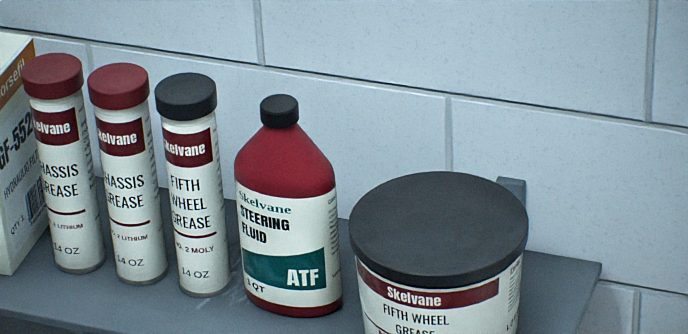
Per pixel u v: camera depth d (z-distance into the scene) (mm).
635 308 1956
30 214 1976
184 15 1950
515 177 1917
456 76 1874
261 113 1765
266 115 1758
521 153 1898
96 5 1983
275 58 1940
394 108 1922
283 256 1828
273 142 1771
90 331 1881
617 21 1776
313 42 1912
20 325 2298
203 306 1895
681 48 1769
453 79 1877
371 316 1794
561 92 1842
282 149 1771
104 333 1876
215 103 1797
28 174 1959
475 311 1747
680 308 1936
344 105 1942
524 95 1859
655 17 1760
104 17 1988
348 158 1979
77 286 1932
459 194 1817
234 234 1996
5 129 1893
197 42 1963
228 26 1938
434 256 1735
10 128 1903
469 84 1874
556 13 1795
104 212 2042
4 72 1874
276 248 1826
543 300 1877
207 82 1803
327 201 1796
